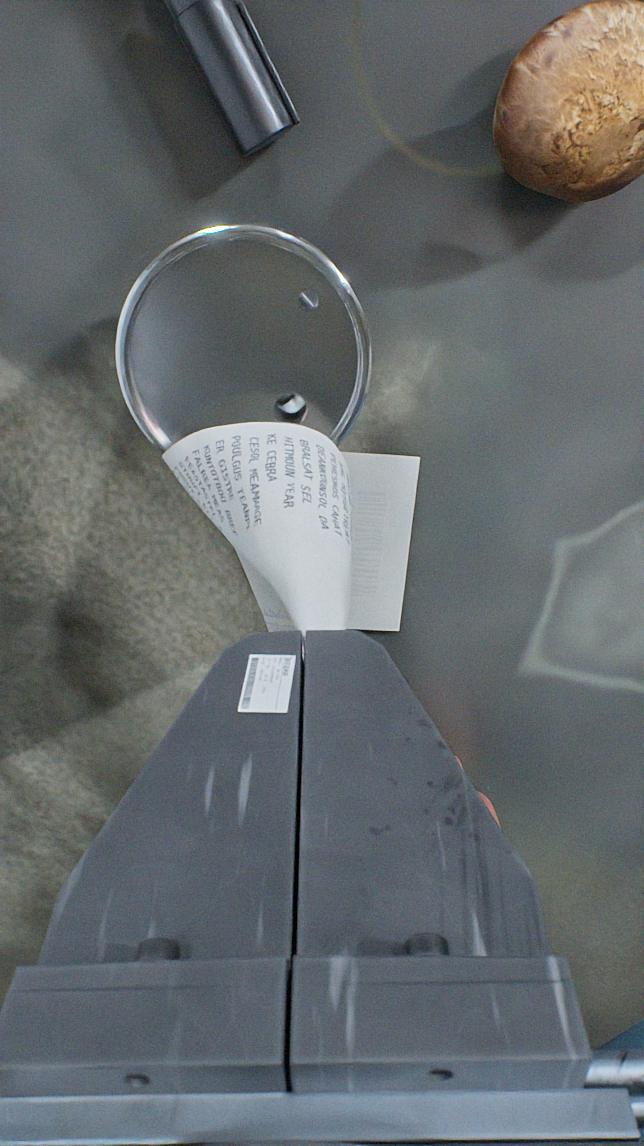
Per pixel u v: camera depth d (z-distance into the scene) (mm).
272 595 228
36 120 227
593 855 341
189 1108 98
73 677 297
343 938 113
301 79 225
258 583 240
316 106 228
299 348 198
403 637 296
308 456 187
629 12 196
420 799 132
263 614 263
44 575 281
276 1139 95
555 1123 95
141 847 126
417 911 116
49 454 264
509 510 278
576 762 321
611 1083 103
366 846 125
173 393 201
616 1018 381
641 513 280
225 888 120
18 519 272
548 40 197
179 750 142
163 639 292
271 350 198
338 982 102
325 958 104
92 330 249
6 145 229
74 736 307
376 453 268
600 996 374
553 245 245
